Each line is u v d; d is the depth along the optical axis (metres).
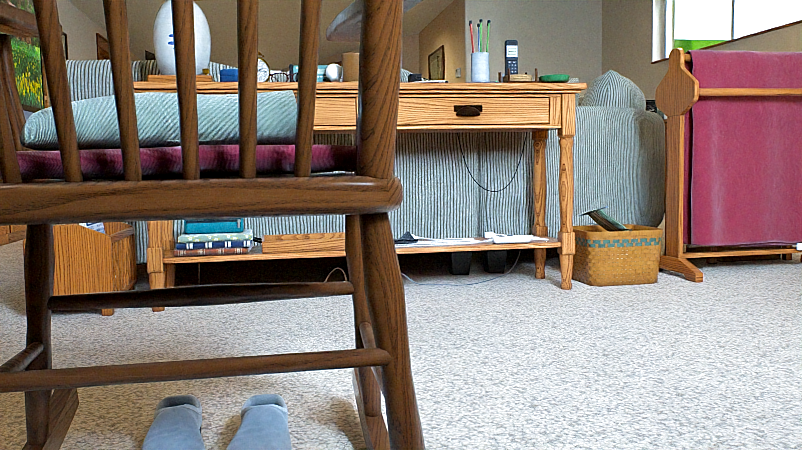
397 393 0.720
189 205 0.651
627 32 7.323
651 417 1.225
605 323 1.947
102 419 1.266
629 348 1.681
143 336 1.896
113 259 2.191
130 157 0.650
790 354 1.604
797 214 2.788
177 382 1.479
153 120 0.750
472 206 2.794
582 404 1.298
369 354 0.716
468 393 1.372
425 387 1.414
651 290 2.433
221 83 2.177
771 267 2.899
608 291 2.429
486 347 1.715
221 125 0.772
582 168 2.942
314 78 0.662
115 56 0.623
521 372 1.504
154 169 0.699
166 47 2.228
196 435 1.048
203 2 7.904
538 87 2.366
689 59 2.669
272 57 11.903
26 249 0.986
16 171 0.639
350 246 1.069
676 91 2.662
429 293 2.455
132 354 1.712
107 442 1.158
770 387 1.374
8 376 0.656
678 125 2.656
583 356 1.619
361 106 0.678
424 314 2.110
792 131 2.753
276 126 0.788
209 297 1.032
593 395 1.347
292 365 0.700
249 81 0.650
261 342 1.806
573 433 1.159
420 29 9.704
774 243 2.784
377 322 0.720
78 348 1.780
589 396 1.341
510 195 2.820
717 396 1.328
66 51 7.466
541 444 1.116
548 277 2.752
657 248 2.547
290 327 1.971
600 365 1.545
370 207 0.686
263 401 1.210
